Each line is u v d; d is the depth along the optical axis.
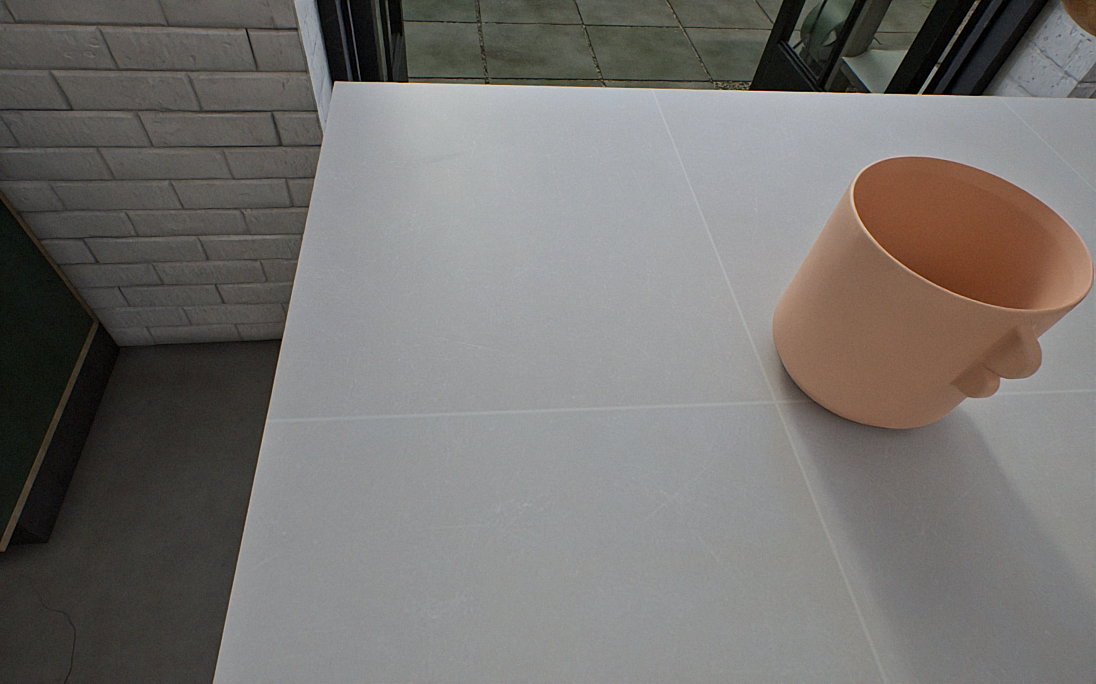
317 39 1.034
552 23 2.610
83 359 1.279
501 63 2.368
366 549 0.387
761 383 0.491
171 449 1.280
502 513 0.408
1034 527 0.430
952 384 0.399
